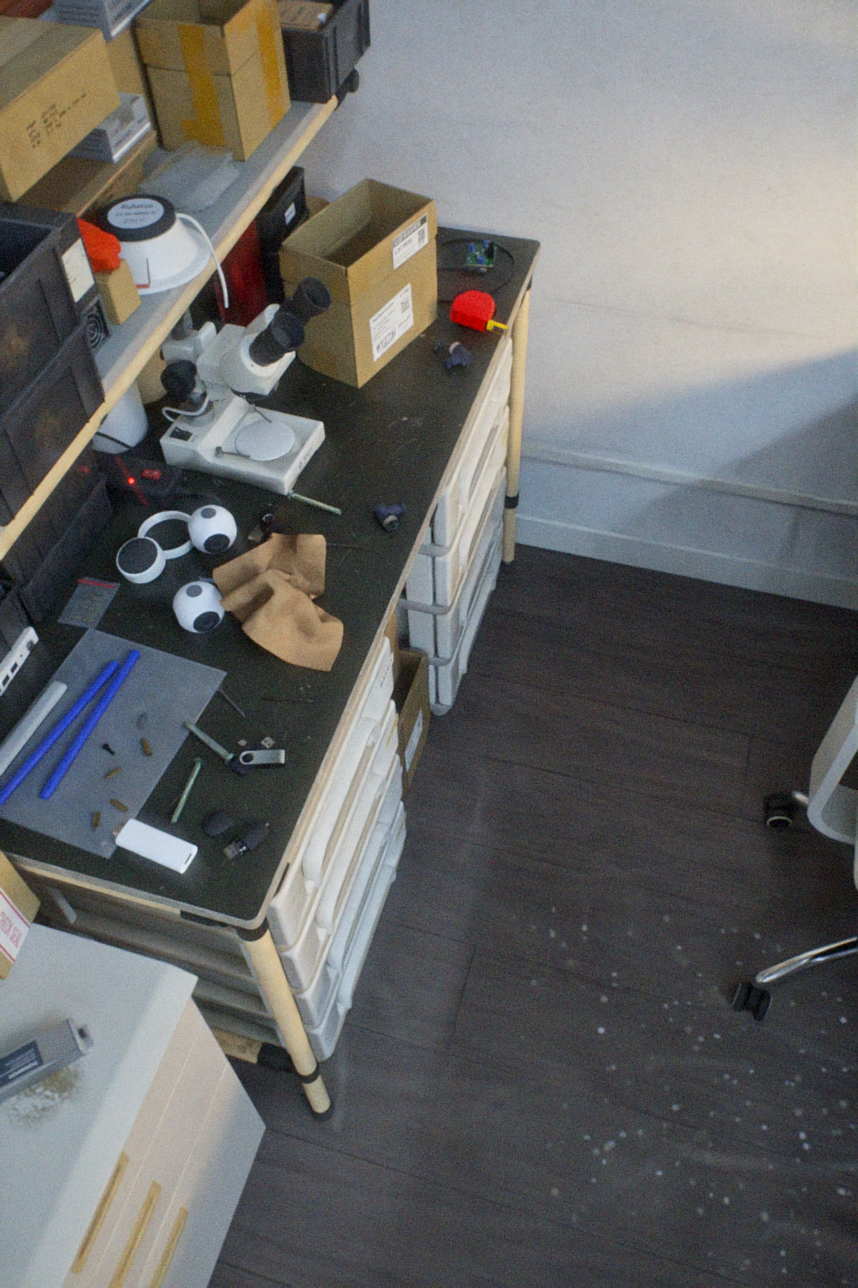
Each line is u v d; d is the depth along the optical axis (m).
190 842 1.069
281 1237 1.509
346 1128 1.598
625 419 2.009
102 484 1.310
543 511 2.260
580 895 1.822
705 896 1.815
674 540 2.214
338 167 1.779
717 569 2.225
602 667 2.124
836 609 2.204
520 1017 1.695
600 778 1.965
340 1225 1.517
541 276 1.825
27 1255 0.928
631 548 2.252
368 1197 1.539
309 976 1.371
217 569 1.220
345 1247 1.500
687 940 1.767
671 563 2.251
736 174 1.595
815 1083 1.621
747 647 2.147
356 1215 1.524
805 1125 1.584
